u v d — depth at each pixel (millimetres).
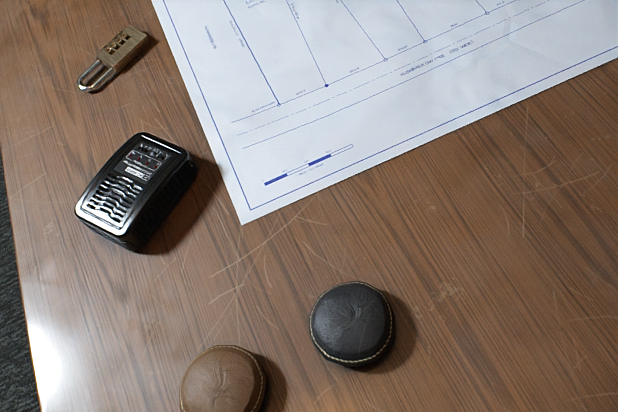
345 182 592
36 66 737
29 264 605
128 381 532
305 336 525
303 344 522
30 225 627
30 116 699
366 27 681
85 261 596
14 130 693
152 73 701
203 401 484
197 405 485
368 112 626
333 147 612
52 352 556
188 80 686
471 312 512
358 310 497
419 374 495
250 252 572
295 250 565
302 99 648
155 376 530
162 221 604
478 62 633
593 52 616
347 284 519
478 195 562
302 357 517
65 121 687
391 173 588
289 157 615
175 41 718
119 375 536
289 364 516
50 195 641
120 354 545
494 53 635
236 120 649
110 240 595
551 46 627
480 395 481
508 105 602
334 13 699
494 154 580
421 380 493
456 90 621
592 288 506
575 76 607
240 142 634
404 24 674
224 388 485
